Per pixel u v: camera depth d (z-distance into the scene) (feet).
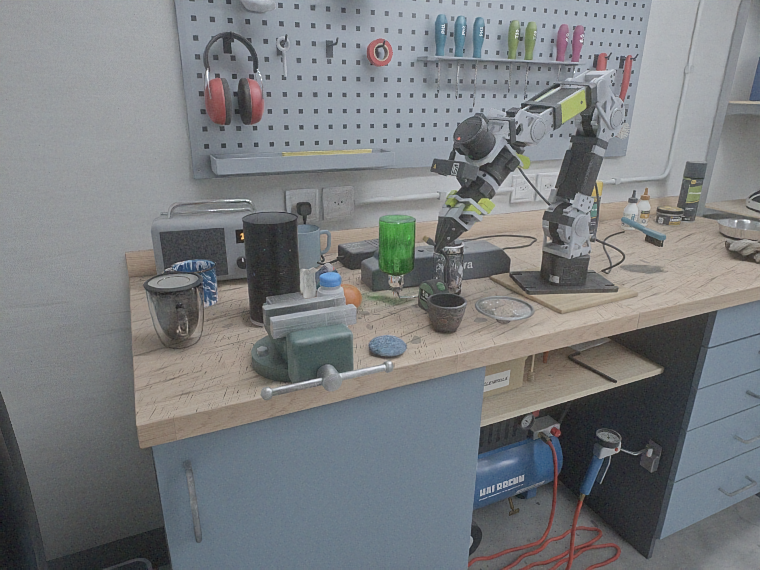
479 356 3.063
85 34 3.518
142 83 3.747
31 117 3.537
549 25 4.941
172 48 3.757
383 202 4.803
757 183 7.187
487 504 5.325
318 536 3.188
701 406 4.610
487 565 5.143
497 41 4.765
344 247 4.367
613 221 6.045
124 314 4.199
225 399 2.513
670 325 4.638
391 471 3.274
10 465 1.098
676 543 5.425
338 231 4.699
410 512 3.465
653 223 5.980
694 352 4.465
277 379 2.669
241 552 2.979
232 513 2.868
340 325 2.497
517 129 3.173
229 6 3.772
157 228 3.638
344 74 4.274
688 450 4.758
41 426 4.202
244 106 3.799
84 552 4.700
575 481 6.025
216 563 2.929
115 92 3.695
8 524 1.062
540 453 5.463
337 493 3.143
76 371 4.181
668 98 5.973
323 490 3.089
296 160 4.054
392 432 3.174
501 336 3.194
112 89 3.682
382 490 3.293
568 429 6.012
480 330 3.269
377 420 3.094
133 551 4.907
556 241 3.785
